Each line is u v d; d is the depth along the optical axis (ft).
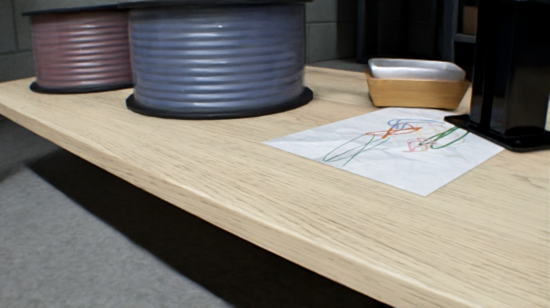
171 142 1.390
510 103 1.306
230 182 1.081
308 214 0.915
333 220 0.888
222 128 1.532
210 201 1.000
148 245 2.024
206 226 2.201
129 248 1.996
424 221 0.873
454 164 1.168
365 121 1.592
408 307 0.700
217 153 1.285
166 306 1.604
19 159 3.168
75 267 1.834
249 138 1.419
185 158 1.248
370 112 1.725
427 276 0.694
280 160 1.223
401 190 1.020
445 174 1.102
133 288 1.706
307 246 0.825
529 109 1.332
